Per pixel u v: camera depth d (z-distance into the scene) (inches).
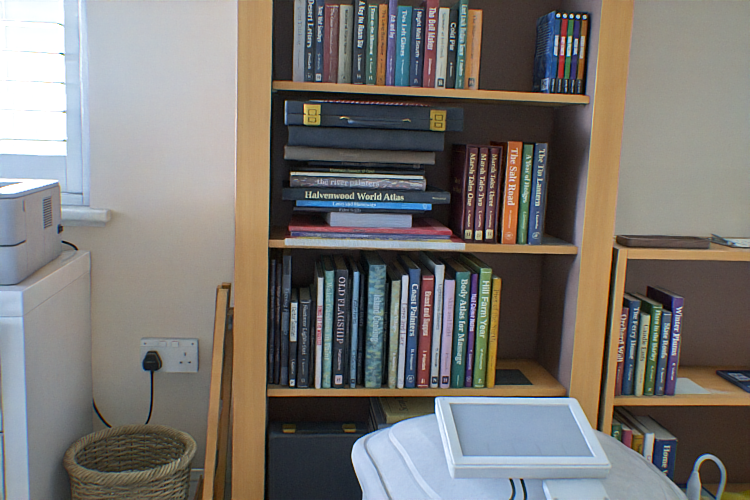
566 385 72.18
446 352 70.18
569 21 67.66
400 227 68.27
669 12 78.29
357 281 68.23
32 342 58.47
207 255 77.01
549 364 76.99
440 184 77.39
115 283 76.44
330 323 68.64
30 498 58.80
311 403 79.59
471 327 70.42
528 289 80.23
